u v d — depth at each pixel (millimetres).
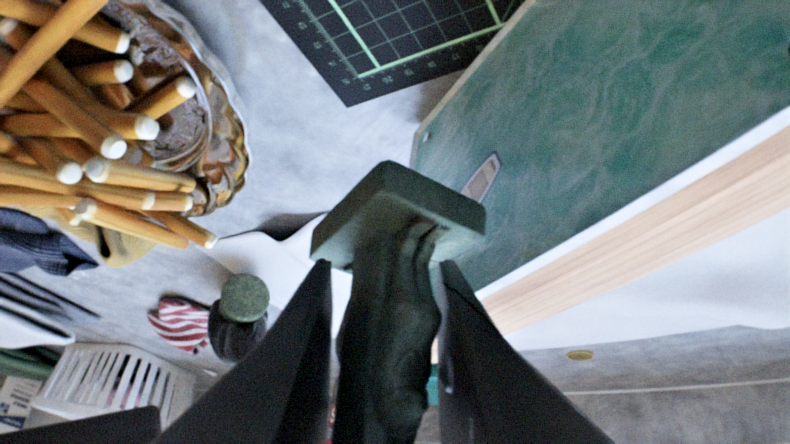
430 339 82
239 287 347
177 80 207
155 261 394
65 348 722
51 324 514
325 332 85
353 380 83
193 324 495
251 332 341
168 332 499
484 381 61
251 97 220
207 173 262
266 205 296
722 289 272
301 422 66
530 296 119
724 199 79
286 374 62
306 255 311
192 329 497
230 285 346
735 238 249
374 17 173
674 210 83
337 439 81
